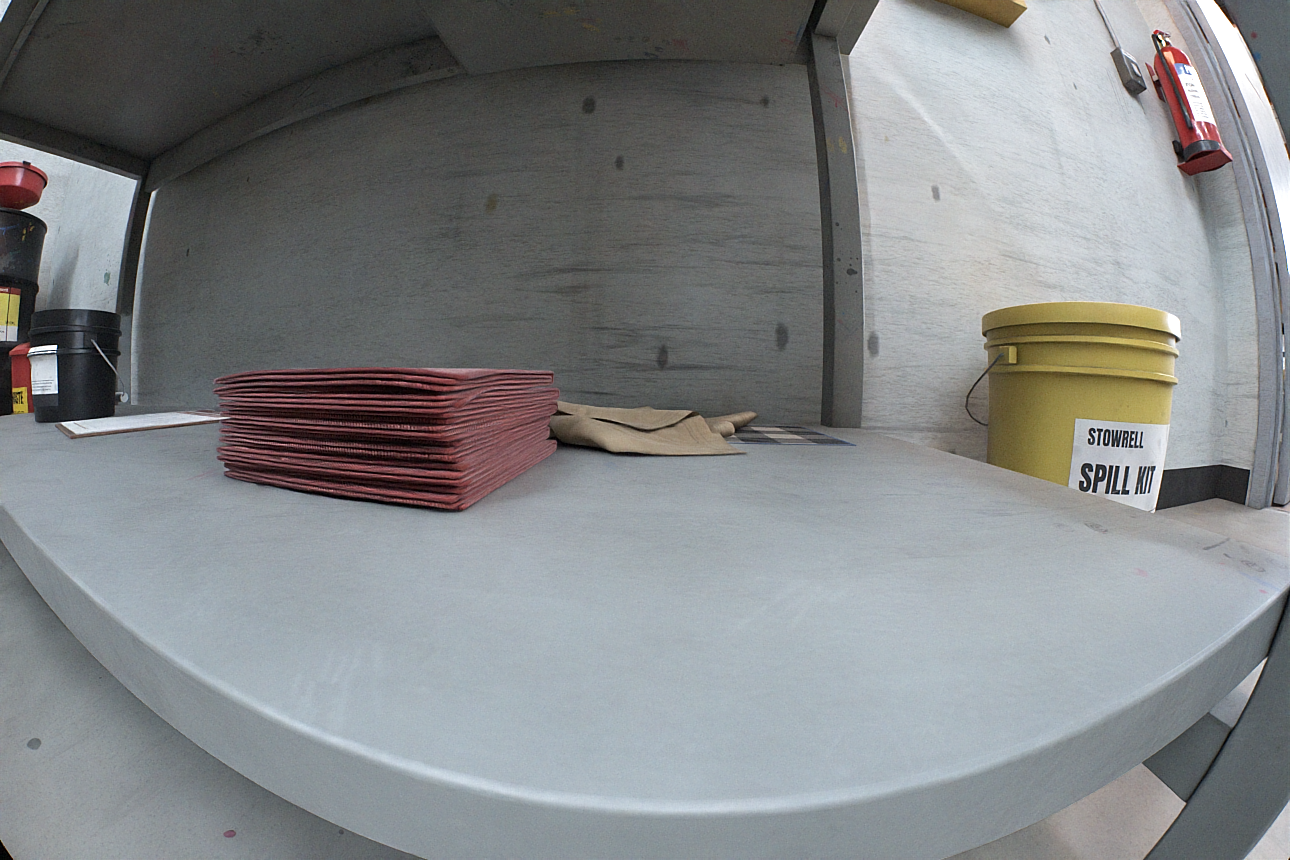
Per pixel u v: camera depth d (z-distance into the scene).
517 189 0.657
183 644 0.053
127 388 0.654
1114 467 0.336
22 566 0.057
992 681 0.061
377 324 0.684
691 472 0.269
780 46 0.473
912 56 0.602
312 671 0.061
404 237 0.670
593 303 0.667
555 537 0.151
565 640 0.087
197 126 0.560
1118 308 0.314
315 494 0.174
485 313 0.675
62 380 0.291
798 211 0.643
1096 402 0.348
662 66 0.630
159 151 0.570
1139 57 0.530
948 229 0.631
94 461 0.158
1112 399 0.334
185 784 0.120
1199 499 0.629
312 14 0.407
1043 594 0.090
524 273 0.668
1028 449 0.429
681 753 0.055
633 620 0.097
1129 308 0.306
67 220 0.715
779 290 0.654
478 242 0.666
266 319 0.693
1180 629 0.052
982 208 0.624
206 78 0.433
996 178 0.616
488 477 0.202
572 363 0.675
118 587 0.059
